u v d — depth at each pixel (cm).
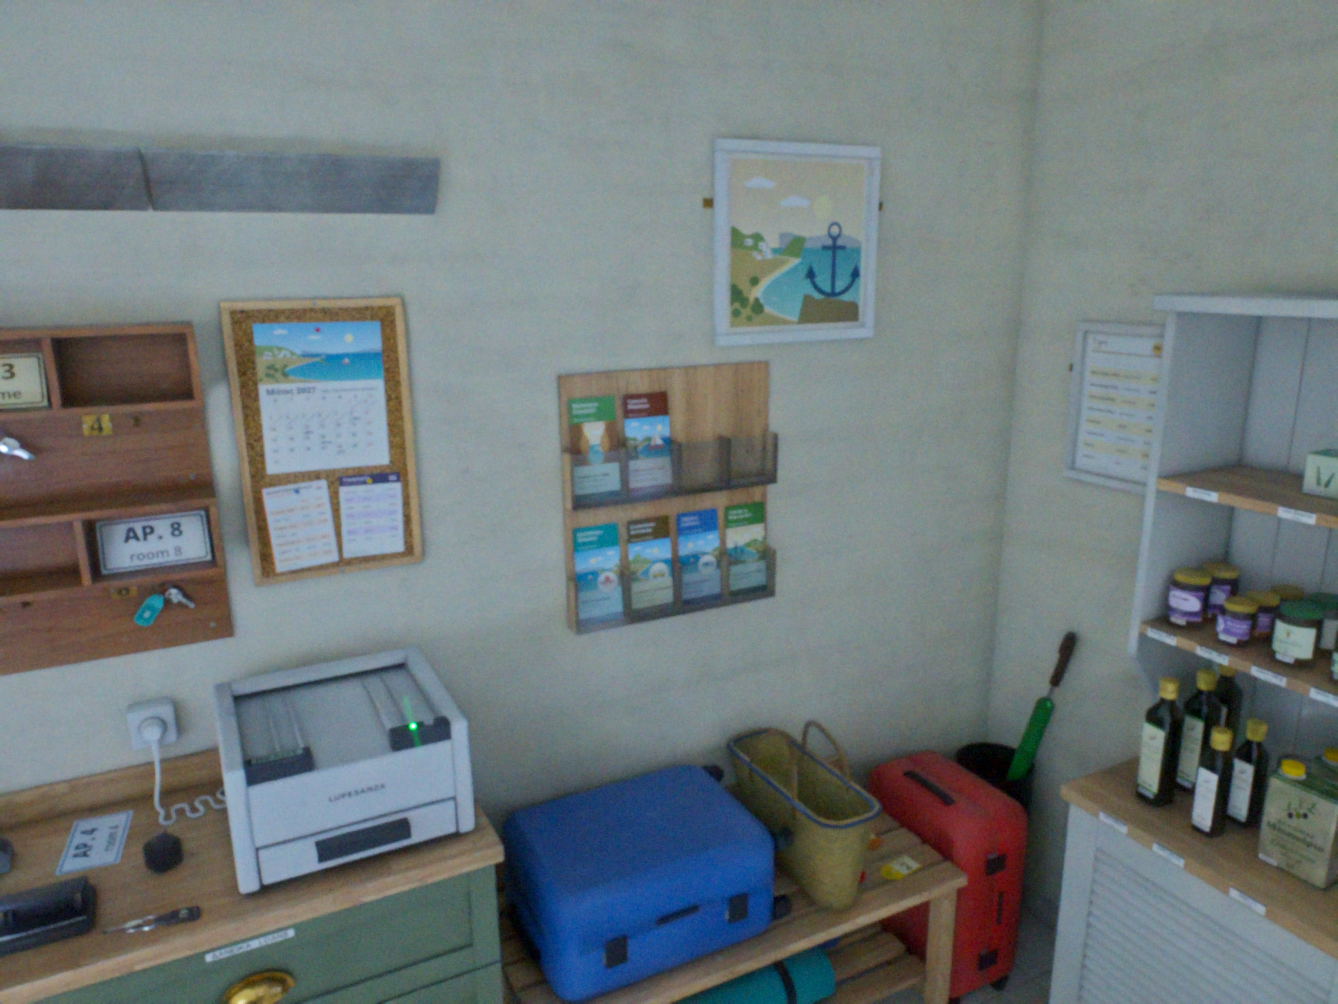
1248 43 188.2
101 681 165.4
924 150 221.6
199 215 157.2
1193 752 192.1
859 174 213.5
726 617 224.2
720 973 184.9
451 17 168.4
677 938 183.0
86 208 149.6
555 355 190.8
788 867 211.8
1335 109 176.0
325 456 173.2
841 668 244.5
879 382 230.2
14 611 155.9
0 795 161.1
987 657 269.2
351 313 170.0
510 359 186.7
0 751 160.6
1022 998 237.7
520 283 184.4
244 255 161.5
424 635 190.8
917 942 236.2
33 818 163.5
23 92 143.2
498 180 178.3
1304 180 182.2
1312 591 188.9
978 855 220.4
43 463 153.4
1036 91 233.2
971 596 260.9
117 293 154.2
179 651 170.2
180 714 172.6
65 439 154.0
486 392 185.9
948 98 221.6
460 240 177.4
